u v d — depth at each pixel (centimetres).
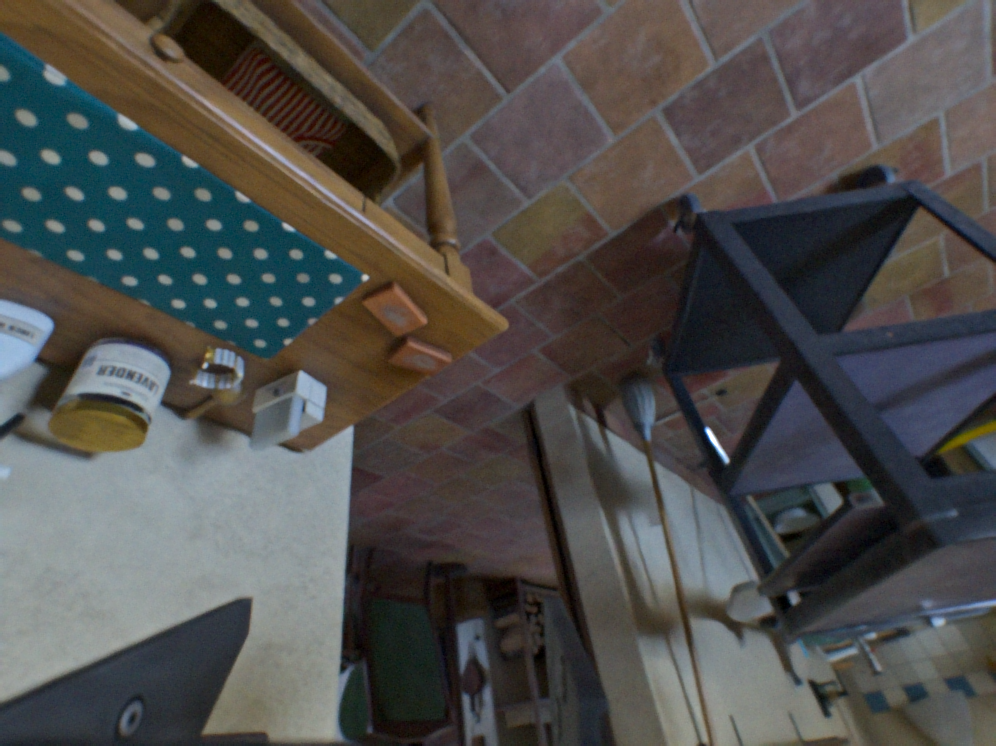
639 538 182.0
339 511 87.6
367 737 423.3
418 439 225.0
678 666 153.1
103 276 54.5
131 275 54.8
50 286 54.8
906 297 191.9
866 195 130.2
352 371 71.7
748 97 124.5
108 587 57.5
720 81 120.7
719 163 137.7
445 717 281.3
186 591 63.3
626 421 235.6
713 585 216.5
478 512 292.9
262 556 73.0
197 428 75.7
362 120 88.4
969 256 178.6
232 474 76.1
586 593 159.3
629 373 206.8
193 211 50.0
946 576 92.9
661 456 256.0
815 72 121.8
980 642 278.5
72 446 62.1
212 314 60.3
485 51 109.4
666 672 145.6
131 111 42.7
